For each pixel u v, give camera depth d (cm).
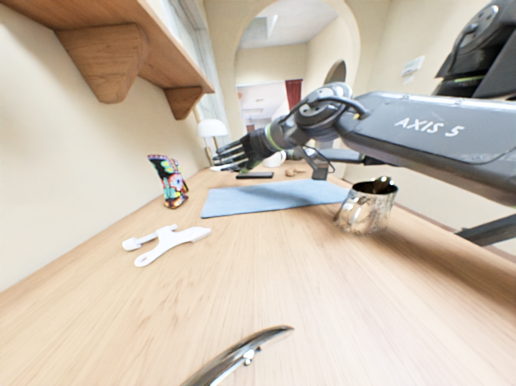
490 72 24.1
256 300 11.6
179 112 51.3
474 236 43.5
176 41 27.2
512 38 21.8
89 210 23.3
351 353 8.4
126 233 22.2
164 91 47.6
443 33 91.7
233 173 56.1
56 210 19.6
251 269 14.4
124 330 10.4
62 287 14.1
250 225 21.7
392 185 17.4
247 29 241.9
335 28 195.0
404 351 8.3
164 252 17.6
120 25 21.2
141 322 10.7
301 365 8.1
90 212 23.4
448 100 10.3
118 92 26.1
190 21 105.0
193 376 7.1
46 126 19.6
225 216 24.8
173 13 82.9
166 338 9.7
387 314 10.1
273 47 292.8
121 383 8.0
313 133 18.3
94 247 19.5
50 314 11.8
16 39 18.0
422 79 105.7
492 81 23.9
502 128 8.6
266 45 283.0
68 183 21.1
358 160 50.2
